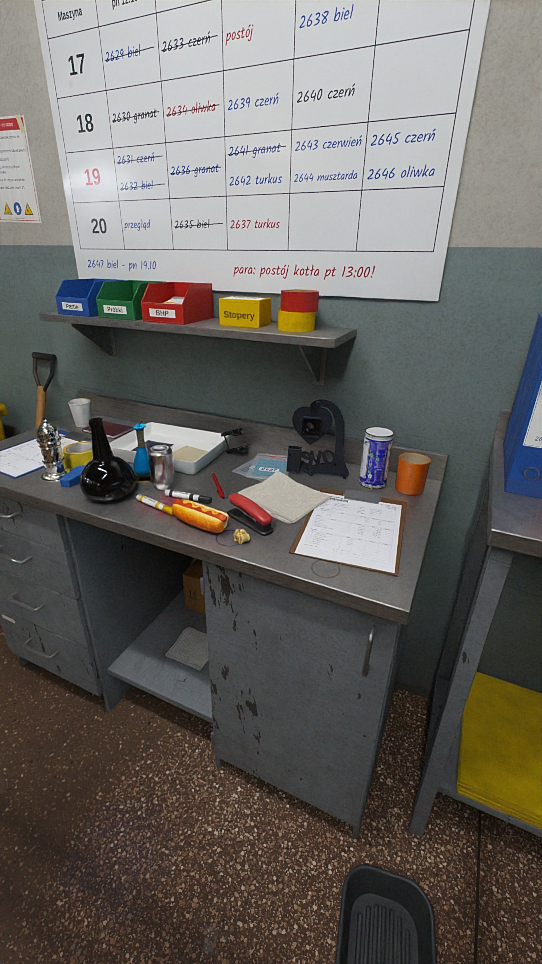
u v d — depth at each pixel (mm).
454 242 1050
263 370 1399
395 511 1118
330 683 1011
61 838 1251
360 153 1052
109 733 1525
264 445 1489
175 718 1577
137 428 1191
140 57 1174
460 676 976
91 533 1326
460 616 1381
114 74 1221
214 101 1141
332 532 1030
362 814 1195
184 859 1210
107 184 1362
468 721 1320
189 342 1474
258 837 1258
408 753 1475
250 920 1101
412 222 1063
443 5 892
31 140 1422
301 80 1044
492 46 891
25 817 1296
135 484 1241
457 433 1224
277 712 1140
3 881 1164
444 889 1159
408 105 978
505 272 1032
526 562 1287
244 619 1049
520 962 1041
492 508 848
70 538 1259
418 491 1193
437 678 1509
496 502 868
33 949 1051
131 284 1455
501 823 1296
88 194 1404
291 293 1117
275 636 1027
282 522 1073
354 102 1017
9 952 1046
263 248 1238
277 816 1305
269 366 1385
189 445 1487
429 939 1026
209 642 1144
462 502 1297
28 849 1227
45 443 1212
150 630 1687
